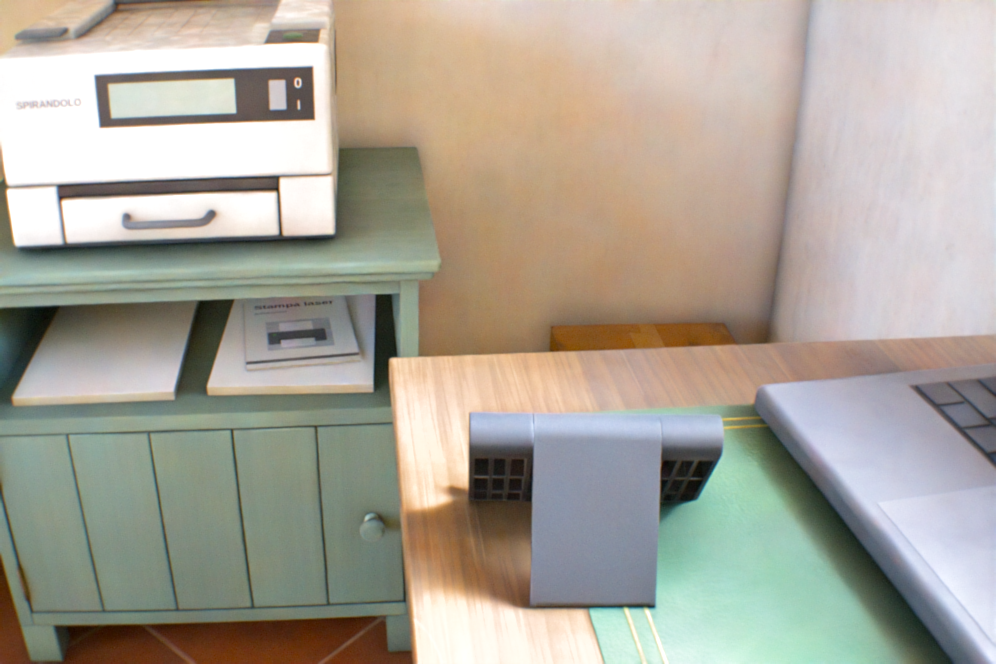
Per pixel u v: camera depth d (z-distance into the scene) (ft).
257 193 3.798
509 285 5.628
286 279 3.811
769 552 1.425
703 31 5.144
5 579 5.051
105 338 4.564
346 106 5.098
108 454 4.105
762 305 5.873
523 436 1.309
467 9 4.962
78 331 4.620
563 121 5.267
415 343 4.055
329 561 4.462
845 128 4.848
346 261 3.804
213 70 3.581
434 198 5.363
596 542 1.313
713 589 1.354
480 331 5.727
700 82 5.260
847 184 4.861
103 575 4.361
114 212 3.753
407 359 1.927
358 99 5.091
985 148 3.680
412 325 4.020
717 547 1.436
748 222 5.636
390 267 3.817
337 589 4.534
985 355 1.989
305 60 3.611
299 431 4.163
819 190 5.180
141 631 4.782
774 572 1.386
